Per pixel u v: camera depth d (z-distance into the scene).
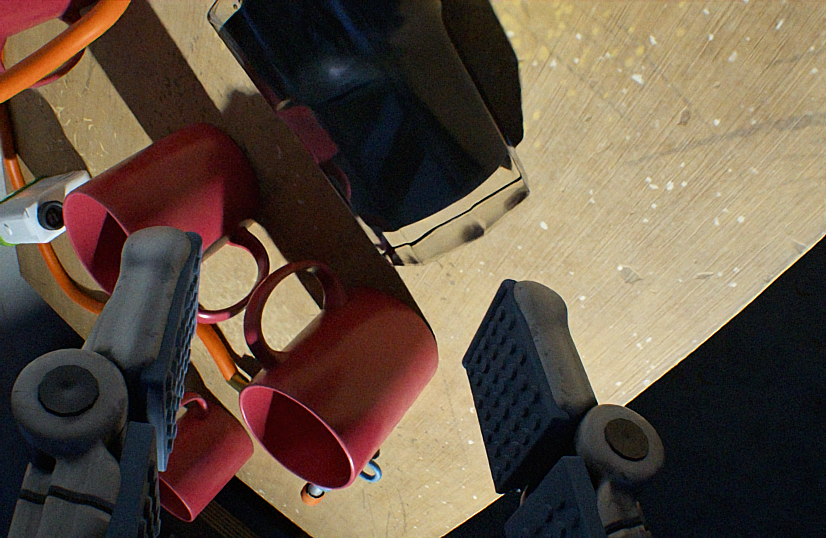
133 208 0.319
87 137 0.465
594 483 0.095
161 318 0.088
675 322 0.294
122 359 0.081
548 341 0.110
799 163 0.222
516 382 0.111
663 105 0.240
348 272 0.394
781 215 0.237
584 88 0.253
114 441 0.076
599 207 0.282
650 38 0.227
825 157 0.214
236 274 0.459
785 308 1.162
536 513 0.097
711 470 1.501
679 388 1.414
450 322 0.373
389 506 0.546
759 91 0.215
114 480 0.068
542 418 0.100
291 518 0.686
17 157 0.556
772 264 0.251
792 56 0.201
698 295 0.279
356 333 0.355
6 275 0.749
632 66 0.237
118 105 0.421
